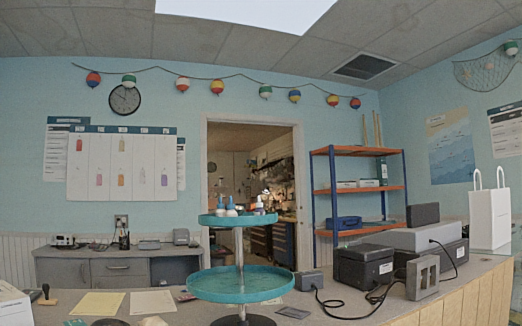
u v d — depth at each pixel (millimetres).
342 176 3135
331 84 3247
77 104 2197
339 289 901
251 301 528
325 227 2975
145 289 928
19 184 1922
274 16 1924
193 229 2465
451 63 2459
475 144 2258
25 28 1636
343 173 3145
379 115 3486
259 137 6299
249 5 1783
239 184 8009
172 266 2331
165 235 2360
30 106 2021
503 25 1766
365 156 3293
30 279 1851
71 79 2192
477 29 1908
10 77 1954
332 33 2208
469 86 2287
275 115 2913
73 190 2095
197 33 2147
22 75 2005
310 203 2938
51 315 597
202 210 2507
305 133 3021
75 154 2135
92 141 2205
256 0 1731
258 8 1822
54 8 1519
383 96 3433
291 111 2991
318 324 642
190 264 2392
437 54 2446
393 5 1770
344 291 875
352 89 3364
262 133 5915
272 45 2410
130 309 726
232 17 1915
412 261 733
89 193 2147
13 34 1656
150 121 2437
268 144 6965
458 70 2389
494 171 2068
